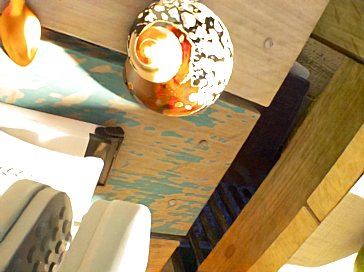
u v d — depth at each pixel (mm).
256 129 730
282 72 221
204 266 374
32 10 154
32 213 50
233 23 191
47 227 54
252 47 204
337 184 209
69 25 167
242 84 217
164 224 274
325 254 221
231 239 344
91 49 190
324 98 277
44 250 52
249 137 736
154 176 241
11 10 148
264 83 222
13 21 150
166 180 246
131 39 162
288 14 197
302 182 277
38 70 175
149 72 160
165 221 272
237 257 326
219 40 158
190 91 168
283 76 223
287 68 220
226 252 345
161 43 149
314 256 222
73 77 183
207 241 1000
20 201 51
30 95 181
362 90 241
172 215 270
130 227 51
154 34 150
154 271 312
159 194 252
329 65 826
